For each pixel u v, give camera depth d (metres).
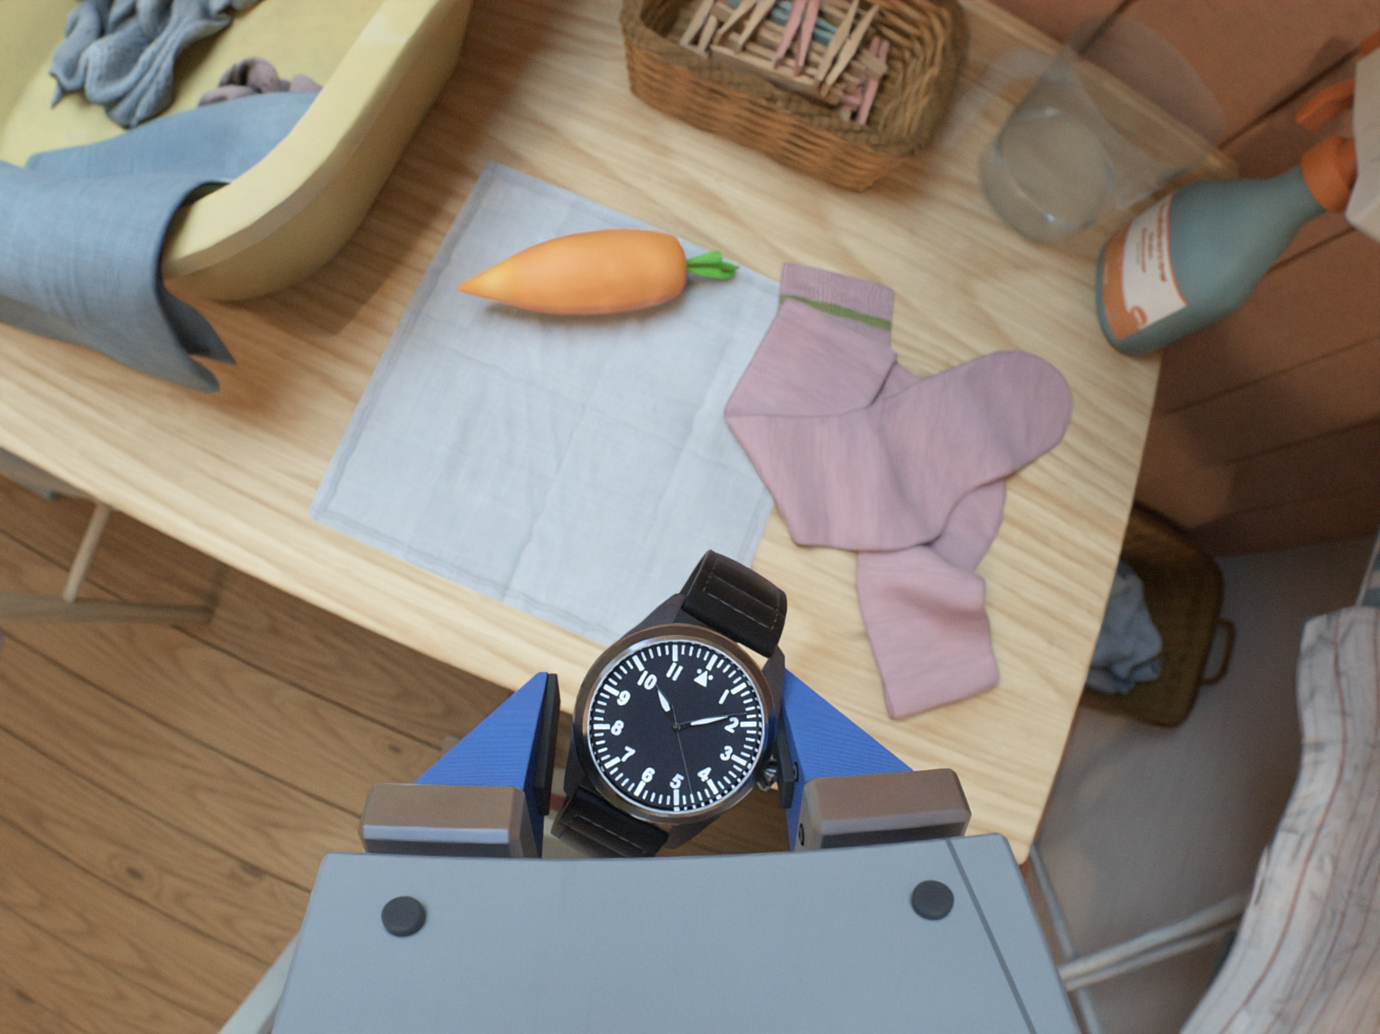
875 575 0.407
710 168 0.433
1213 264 0.375
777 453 0.403
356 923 0.099
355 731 1.160
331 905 0.101
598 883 0.108
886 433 0.423
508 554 0.384
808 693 0.162
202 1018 1.036
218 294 0.351
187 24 0.351
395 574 0.373
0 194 0.210
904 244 0.451
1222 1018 0.419
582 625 0.387
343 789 1.144
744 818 1.261
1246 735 0.947
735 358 0.420
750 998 0.093
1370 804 0.441
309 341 0.378
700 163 0.432
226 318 0.370
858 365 0.417
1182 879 0.943
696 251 0.423
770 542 0.411
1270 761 0.888
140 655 1.101
